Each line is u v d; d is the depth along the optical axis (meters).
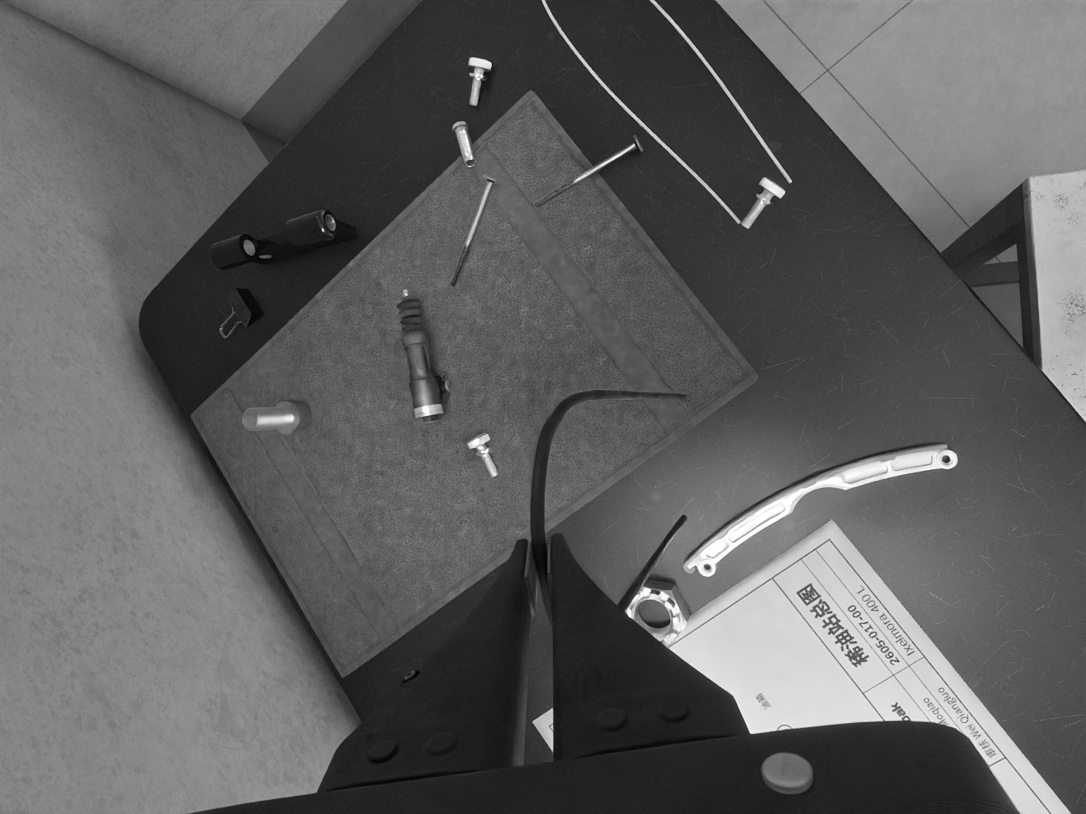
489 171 0.571
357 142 0.618
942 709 0.467
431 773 0.097
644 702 0.104
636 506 0.538
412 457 0.600
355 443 0.620
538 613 0.567
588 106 0.545
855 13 1.144
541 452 0.193
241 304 0.646
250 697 0.576
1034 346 0.578
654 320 0.527
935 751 0.079
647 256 0.528
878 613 0.480
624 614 0.136
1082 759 0.440
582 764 0.086
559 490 0.555
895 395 0.475
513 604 0.150
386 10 1.371
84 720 0.460
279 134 1.484
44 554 0.511
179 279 0.692
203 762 0.508
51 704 0.450
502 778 0.086
